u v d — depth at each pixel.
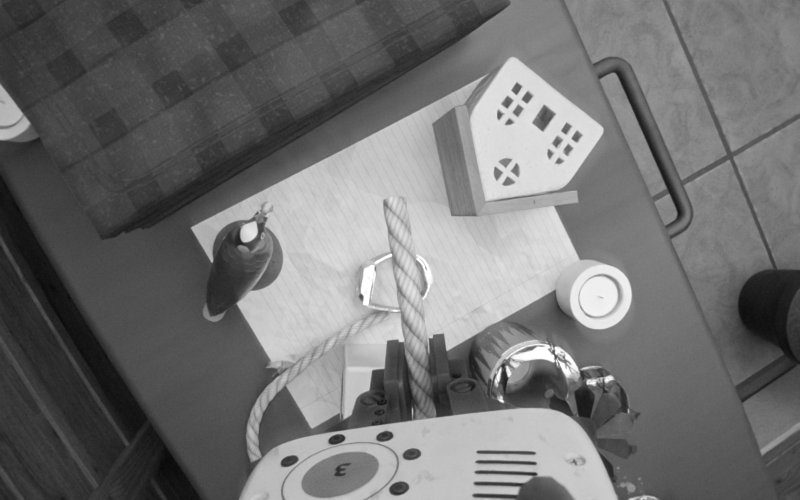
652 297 0.582
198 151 0.398
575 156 0.469
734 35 1.172
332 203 0.519
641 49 1.143
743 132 1.197
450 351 0.553
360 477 0.151
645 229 0.574
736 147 1.198
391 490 0.143
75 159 0.384
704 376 0.601
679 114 1.170
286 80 0.408
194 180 0.395
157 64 0.398
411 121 0.524
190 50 0.401
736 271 1.226
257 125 0.402
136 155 0.394
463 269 0.546
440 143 0.512
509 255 0.552
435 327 0.547
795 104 1.212
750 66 1.185
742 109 1.192
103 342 0.501
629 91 0.578
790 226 1.239
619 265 0.573
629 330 0.582
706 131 1.184
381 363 0.482
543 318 0.565
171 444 0.519
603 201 0.563
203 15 0.399
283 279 0.519
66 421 0.582
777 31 1.189
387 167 0.524
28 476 0.484
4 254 0.631
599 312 0.542
